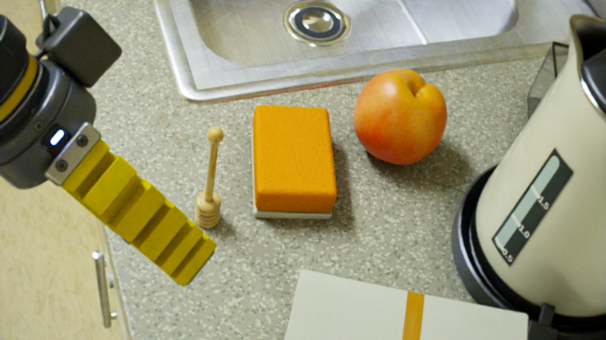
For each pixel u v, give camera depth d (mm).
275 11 1102
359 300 535
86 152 312
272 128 701
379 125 694
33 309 1569
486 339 527
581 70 538
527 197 595
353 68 806
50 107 305
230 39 1057
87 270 1642
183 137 729
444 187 735
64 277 1624
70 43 316
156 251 333
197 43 799
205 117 746
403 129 690
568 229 574
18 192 1732
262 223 684
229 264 656
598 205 549
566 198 563
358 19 1115
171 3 830
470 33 1003
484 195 668
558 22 902
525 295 632
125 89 754
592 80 524
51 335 1541
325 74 795
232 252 663
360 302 534
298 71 794
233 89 766
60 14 328
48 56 326
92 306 1594
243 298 639
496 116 798
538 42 874
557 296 615
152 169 702
